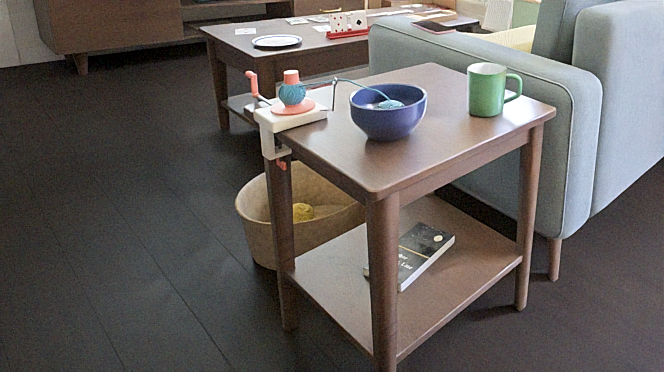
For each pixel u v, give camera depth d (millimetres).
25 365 916
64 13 2120
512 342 1069
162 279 1144
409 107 802
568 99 1088
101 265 1168
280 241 974
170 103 2056
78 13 2157
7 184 1430
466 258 1082
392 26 1453
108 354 953
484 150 912
